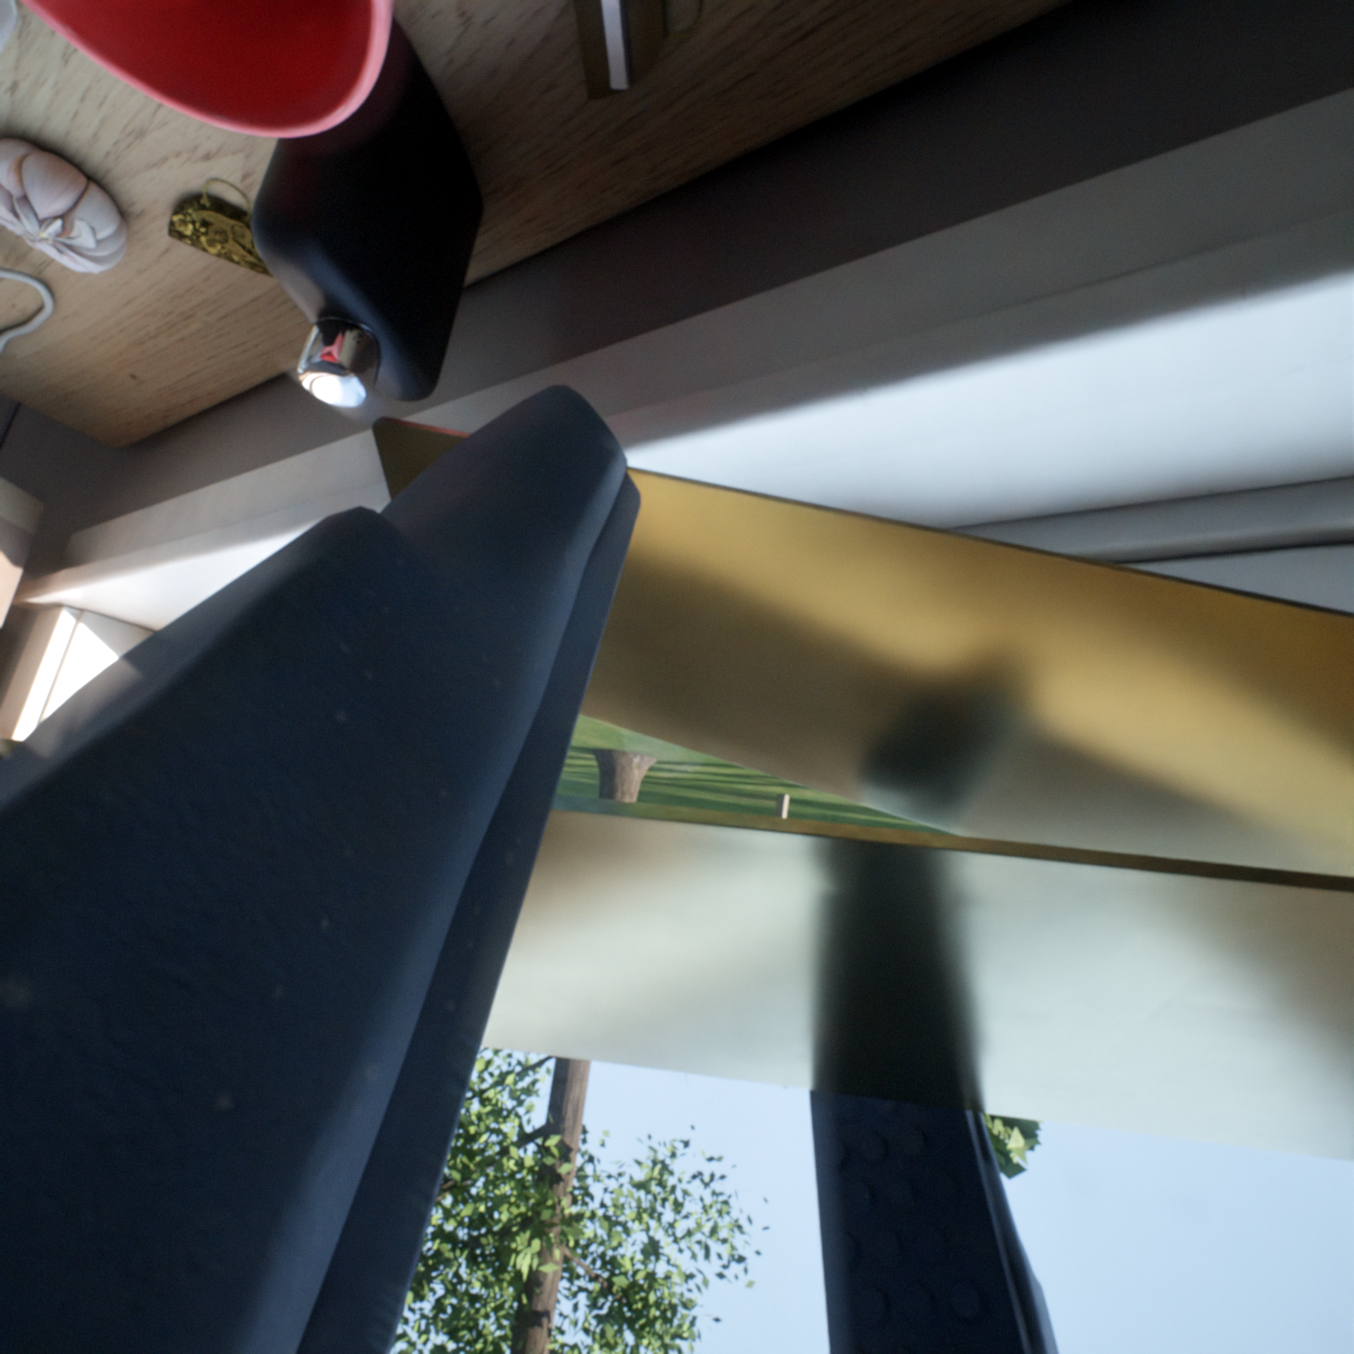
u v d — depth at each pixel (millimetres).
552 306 353
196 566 433
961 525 263
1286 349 166
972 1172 68
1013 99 243
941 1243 64
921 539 72
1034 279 205
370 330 260
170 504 517
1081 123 226
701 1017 64
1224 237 181
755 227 292
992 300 210
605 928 55
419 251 277
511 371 355
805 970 56
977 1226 65
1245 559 221
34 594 565
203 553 413
